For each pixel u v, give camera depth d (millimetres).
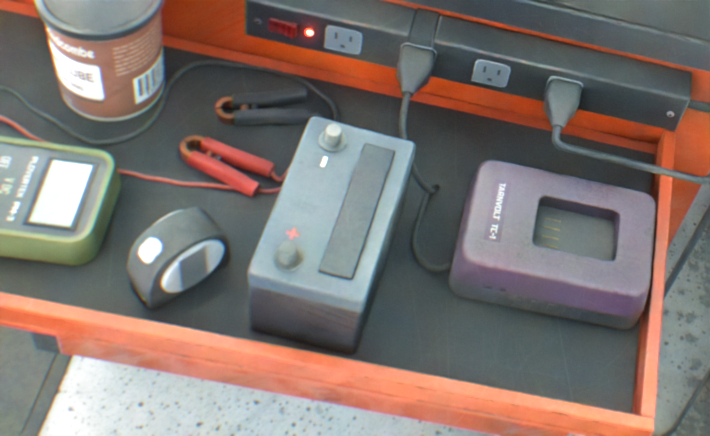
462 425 1688
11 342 1760
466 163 1065
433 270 982
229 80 1060
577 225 998
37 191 908
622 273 959
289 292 859
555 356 967
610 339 989
